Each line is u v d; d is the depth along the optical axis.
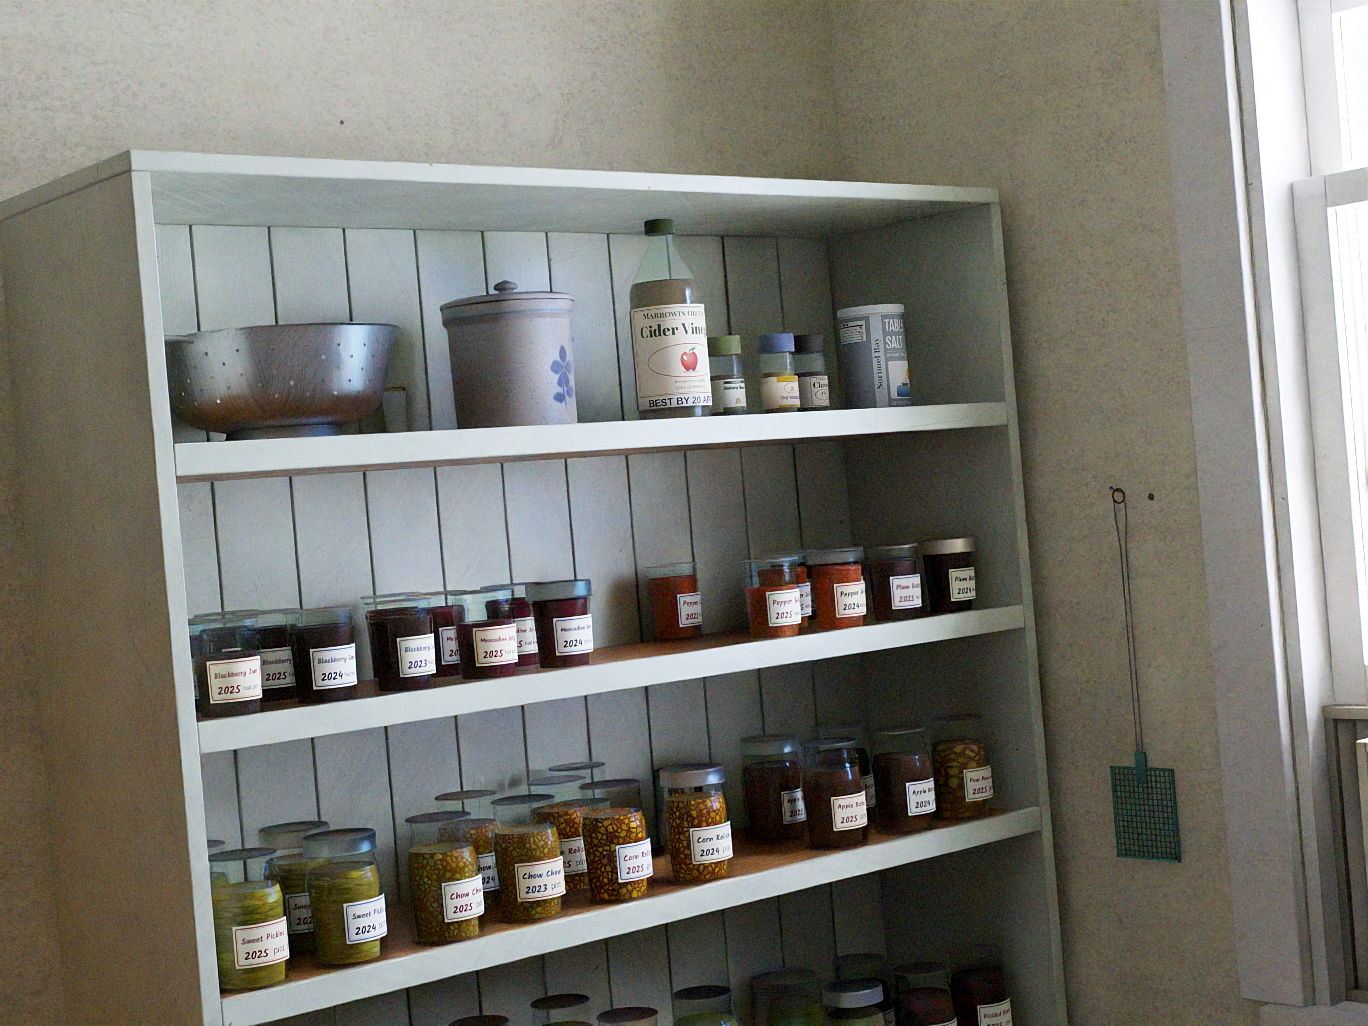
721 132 2.854
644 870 2.344
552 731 2.611
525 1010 2.565
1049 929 2.733
